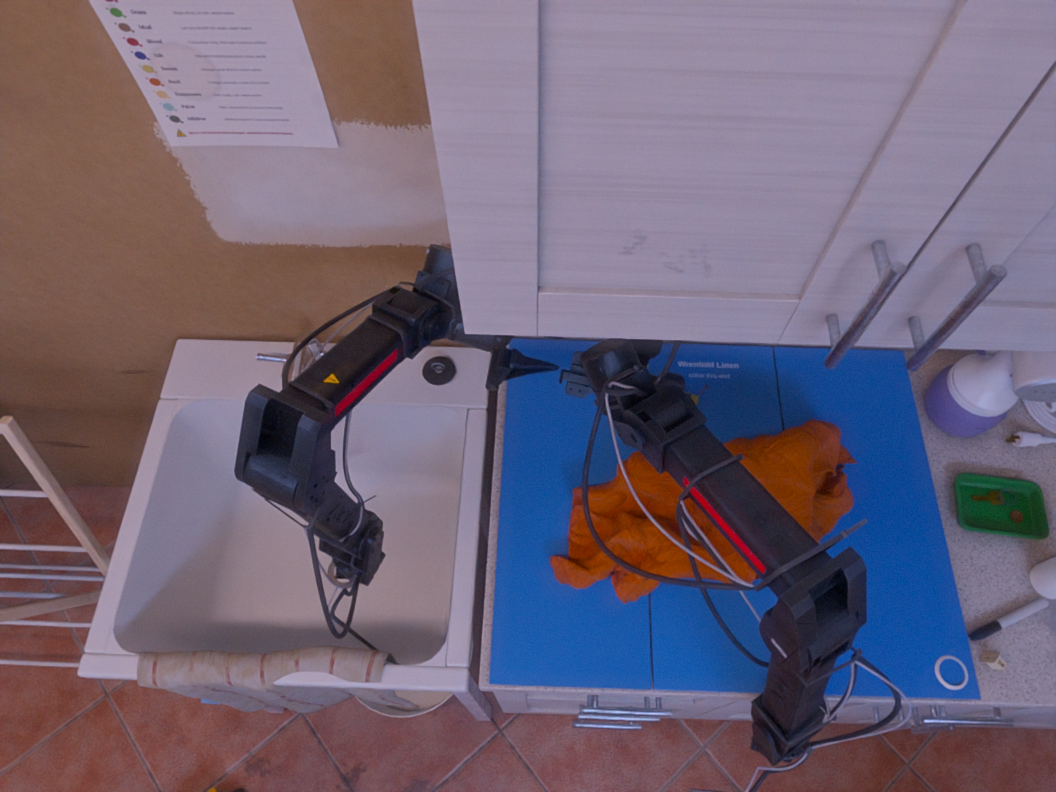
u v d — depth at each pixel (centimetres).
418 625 140.8
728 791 176.2
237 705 135.2
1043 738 181.9
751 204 54.1
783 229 56.4
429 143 91.6
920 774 178.1
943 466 118.2
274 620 141.1
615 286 63.7
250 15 76.5
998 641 105.6
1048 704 101.8
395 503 152.0
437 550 147.5
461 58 42.9
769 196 53.3
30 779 176.0
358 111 87.5
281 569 145.7
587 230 57.3
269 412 74.6
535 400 121.8
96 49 80.7
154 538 120.6
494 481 116.5
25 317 130.7
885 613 106.2
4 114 89.3
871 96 45.2
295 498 73.3
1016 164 48.7
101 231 108.7
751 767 178.6
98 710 183.3
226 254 112.8
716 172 51.4
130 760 178.2
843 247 56.9
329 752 179.5
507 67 43.3
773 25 41.2
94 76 83.9
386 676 106.7
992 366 109.9
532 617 105.6
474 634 192.6
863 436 119.2
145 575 118.1
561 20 41.4
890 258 57.9
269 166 95.9
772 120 47.2
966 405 113.9
